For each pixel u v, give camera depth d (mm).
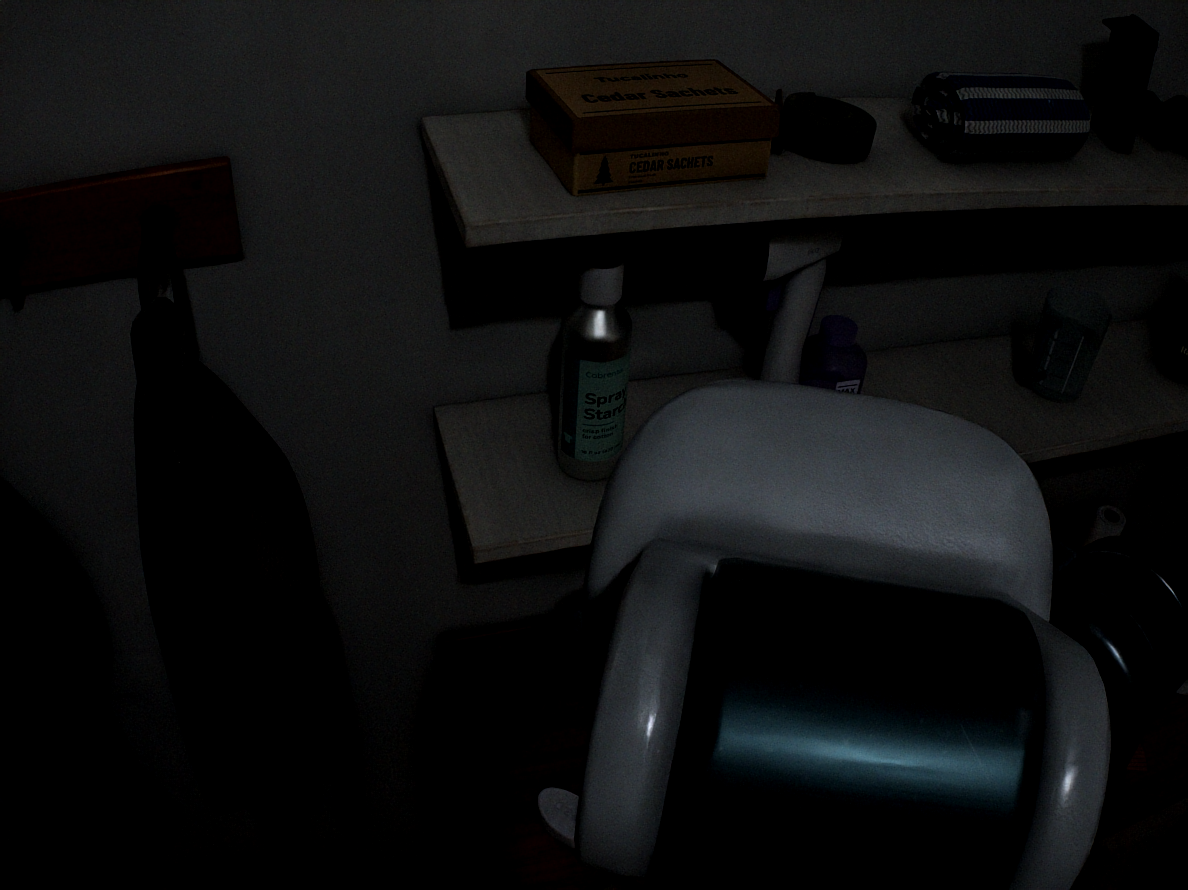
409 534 1149
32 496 976
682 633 98
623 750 93
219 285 898
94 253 821
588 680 168
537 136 790
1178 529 1439
